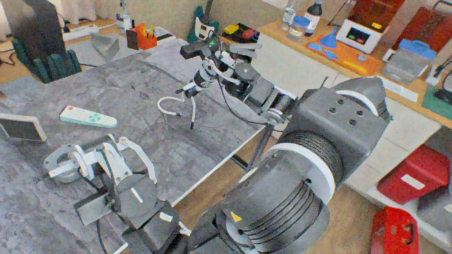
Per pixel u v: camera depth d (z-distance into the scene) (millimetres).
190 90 770
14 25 1183
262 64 1737
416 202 1736
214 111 1061
